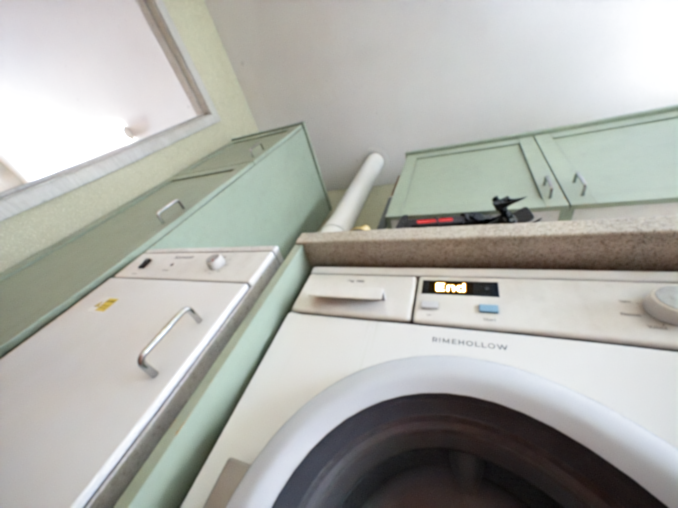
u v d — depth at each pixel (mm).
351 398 305
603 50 1356
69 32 2169
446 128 1758
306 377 393
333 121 1952
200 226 1007
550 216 949
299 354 427
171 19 1529
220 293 514
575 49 1378
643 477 211
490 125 1674
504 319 375
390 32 1543
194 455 346
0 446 380
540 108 1553
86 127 2753
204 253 664
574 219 932
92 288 718
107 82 2342
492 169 1228
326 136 2038
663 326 321
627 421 235
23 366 504
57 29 2186
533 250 425
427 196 1198
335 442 290
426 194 1213
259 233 1302
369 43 1603
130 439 338
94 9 1996
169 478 318
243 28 1760
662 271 389
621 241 379
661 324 323
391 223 1170
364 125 1903
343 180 2230
